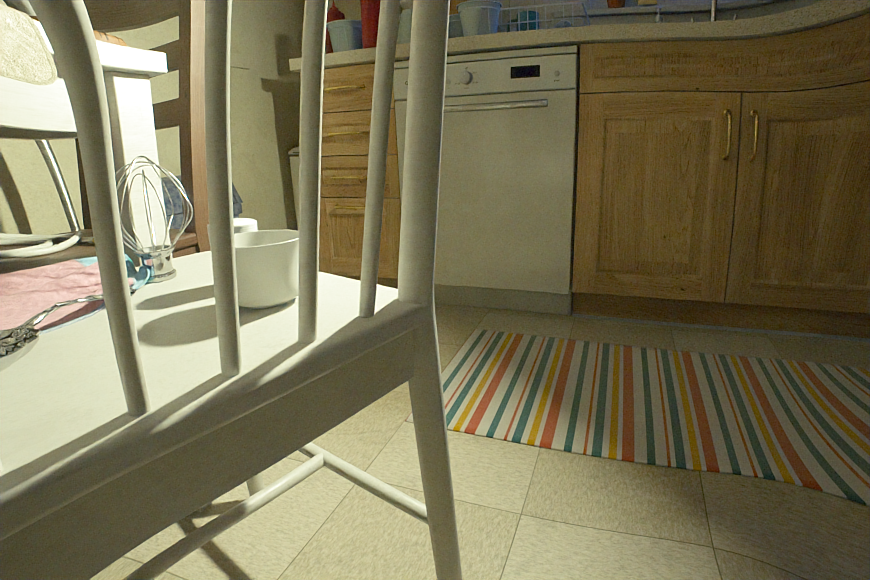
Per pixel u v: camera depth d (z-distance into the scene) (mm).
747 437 908
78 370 311
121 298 229
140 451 239
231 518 502
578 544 697
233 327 292
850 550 679
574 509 771
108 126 202
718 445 894
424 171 393
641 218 1410
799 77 1165
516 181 1498
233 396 285
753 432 922
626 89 1331
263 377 303
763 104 1209
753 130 1236
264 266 405
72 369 312
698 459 860
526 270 1562
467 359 1321
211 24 227
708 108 1265
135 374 246
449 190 1585
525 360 1303
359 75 1606
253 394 296
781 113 1199
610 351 1340
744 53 1194
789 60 1164
